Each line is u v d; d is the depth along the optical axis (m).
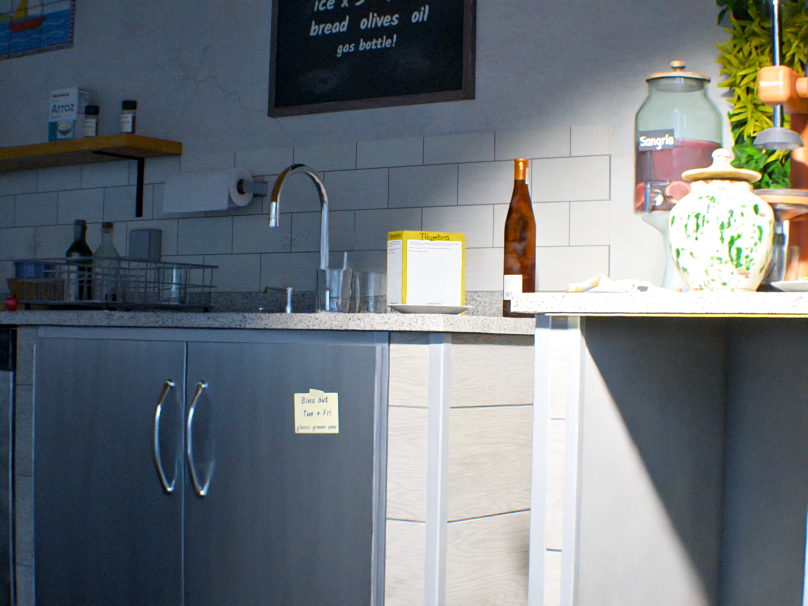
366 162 3.677
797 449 2.807
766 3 3.060
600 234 3.305
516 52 3.453
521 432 2.987
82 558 3.253
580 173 3.338
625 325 2.525
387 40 3.643
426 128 3.590
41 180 4.366
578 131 3.344
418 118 3.604
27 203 4.400
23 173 4.417
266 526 2.948
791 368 2.820
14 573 3.424
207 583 3.035
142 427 3.152
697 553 2.789
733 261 2.316
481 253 3.480
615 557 2.504
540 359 2.425
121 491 3.185
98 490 3.226
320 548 2.870
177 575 3.084
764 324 2.856
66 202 4.297
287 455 2.923
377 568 2.816
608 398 2.475
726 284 2.334
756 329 2.865
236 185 3.789
